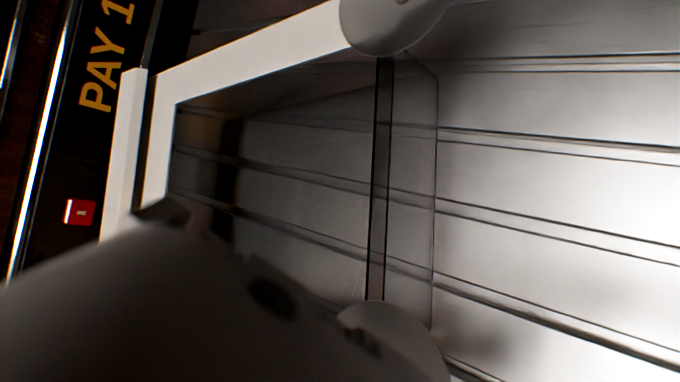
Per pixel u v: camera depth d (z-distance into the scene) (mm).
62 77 524
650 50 245
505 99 294
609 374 236
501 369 271
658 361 228
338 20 282
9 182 526
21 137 527
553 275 260
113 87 566
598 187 252
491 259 285
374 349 57
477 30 315
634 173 242
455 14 328
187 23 653
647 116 242
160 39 629
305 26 302
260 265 56
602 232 248
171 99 407
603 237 257
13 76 511
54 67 520
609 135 252
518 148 285
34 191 523
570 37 273
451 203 321
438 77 330
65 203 549
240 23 511
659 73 241
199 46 560
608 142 253
